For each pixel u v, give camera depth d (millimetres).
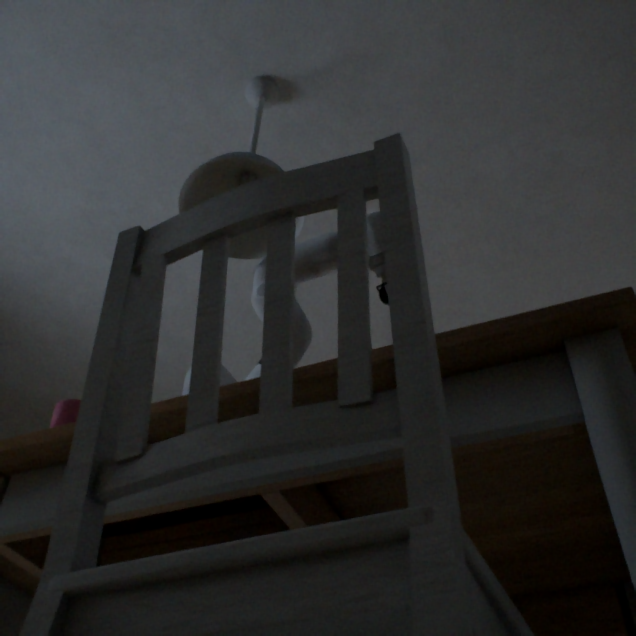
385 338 3304
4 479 1074
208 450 694
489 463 1016
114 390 824
